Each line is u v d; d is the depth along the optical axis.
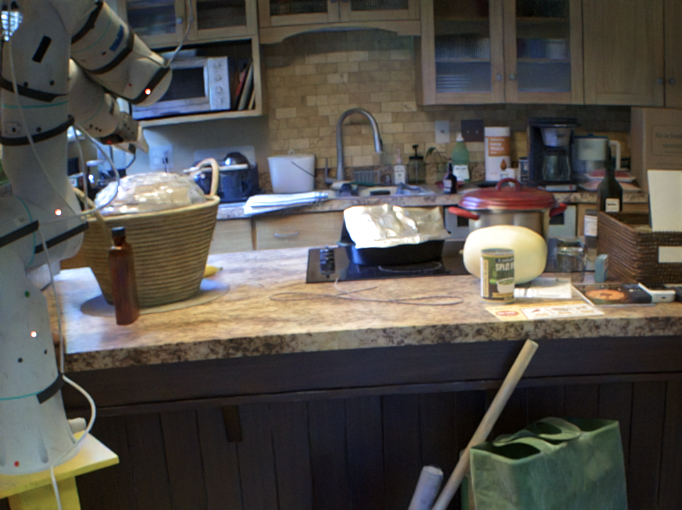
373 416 2.251
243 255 2.717
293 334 1.826
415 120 4.384
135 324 1.979
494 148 4.338
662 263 2.090
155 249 2.040
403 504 2.355
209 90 3.880
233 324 1.917
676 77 4.056
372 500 2.344
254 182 4.135
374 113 4.353
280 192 4.318
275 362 1.877
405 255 2.405
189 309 2.078
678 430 2.333
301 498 2.325
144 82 1.507
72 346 1.842
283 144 4.380
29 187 1.280
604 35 3.952
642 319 1.870
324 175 4.370
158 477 2.268
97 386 1.862
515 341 1.901
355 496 2.335
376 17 3.845
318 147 4.404
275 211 3.916
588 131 4.466
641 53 3.998
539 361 1.923
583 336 1.876
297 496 2.322
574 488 1.847
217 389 1.890
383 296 2.093
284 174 4.271
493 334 1.860
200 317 1.996
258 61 3.808
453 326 1.846
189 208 2.023
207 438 2.237
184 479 2.276
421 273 2.300
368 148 4.426
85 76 1.546
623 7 3.896
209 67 3.821
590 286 2.120
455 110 4.379
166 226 2.012
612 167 2.359
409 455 2.301
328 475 2.305
